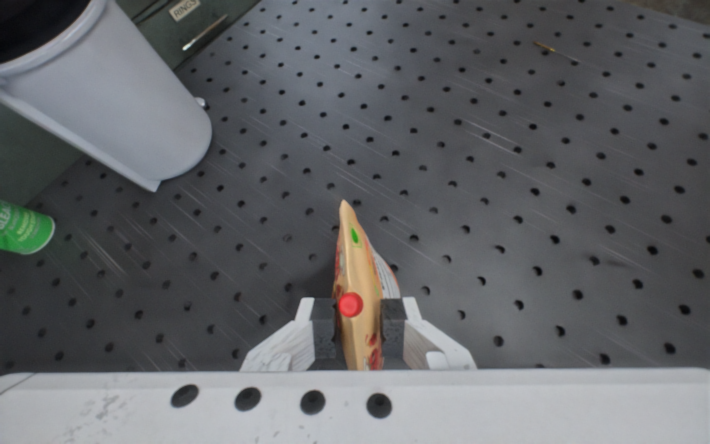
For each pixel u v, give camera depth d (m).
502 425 0.060
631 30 0.491
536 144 0.430
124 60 0.324
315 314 0.110
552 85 0.467
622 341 0.326
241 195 0.453
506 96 0.468
